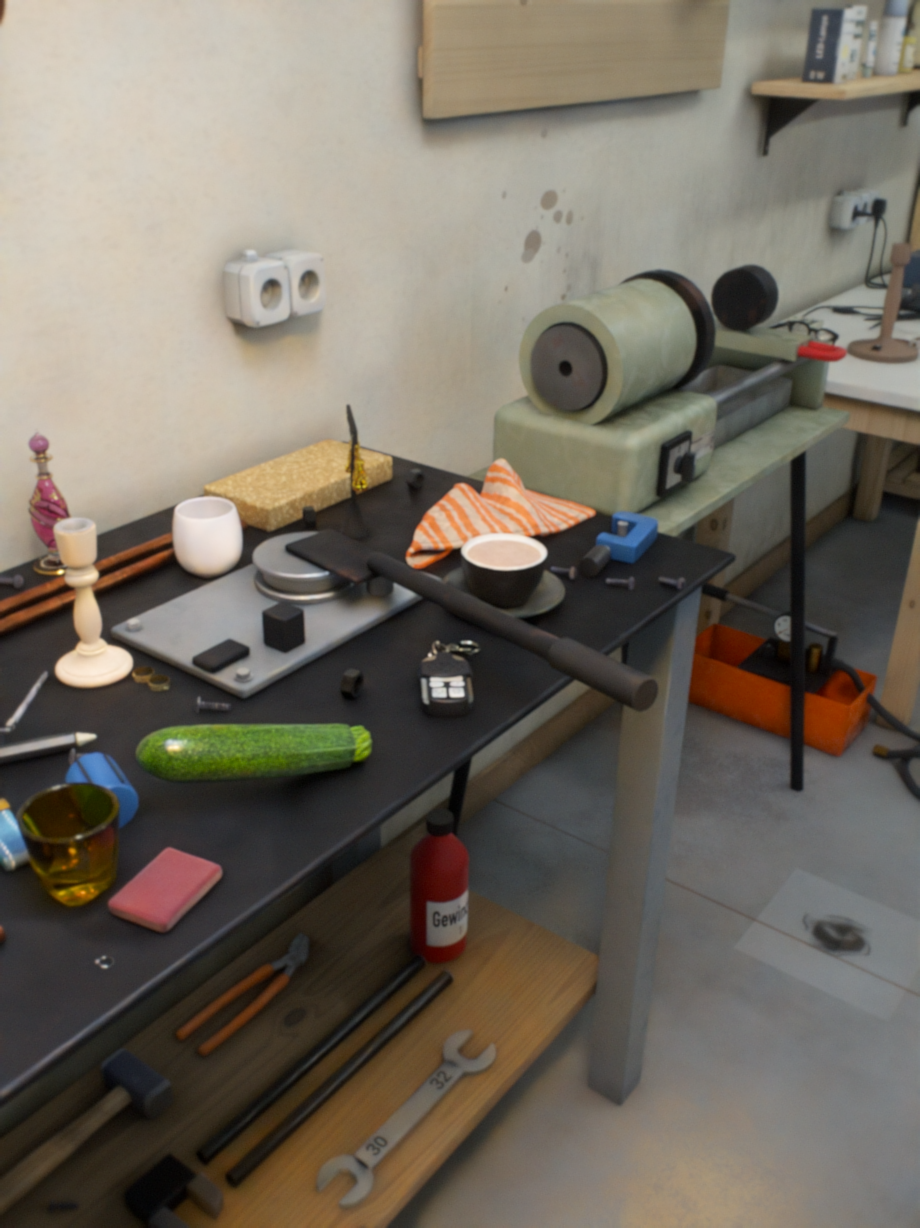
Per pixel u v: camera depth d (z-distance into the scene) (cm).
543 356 166.7
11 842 89.6
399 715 108.4
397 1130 148.8
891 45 266.0
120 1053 154.6
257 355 156.9
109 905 84.2
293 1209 139.8
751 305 202.4
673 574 135.5
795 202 280.1
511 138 186.5
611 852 159.9
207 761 92.9
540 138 192.6
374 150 163.1
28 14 118.5
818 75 242.7
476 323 193.5
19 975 79.3
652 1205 163.3
